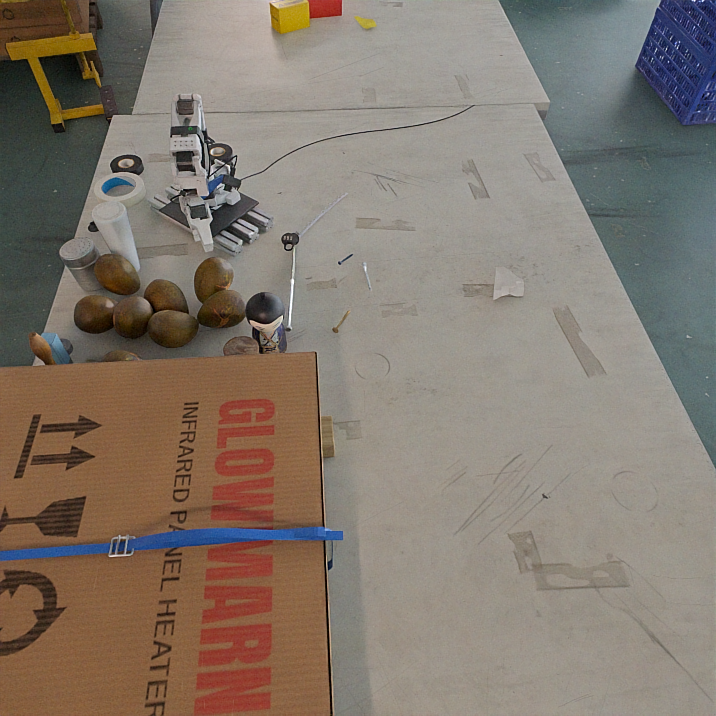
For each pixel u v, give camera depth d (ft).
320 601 2.330
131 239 3.984
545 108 5.728
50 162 8.986
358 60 6.151
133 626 2.267
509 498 3.172
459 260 4.315
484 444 3.373
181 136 3.709
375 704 2.579
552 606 2.837
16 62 10.811
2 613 2.295
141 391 2.932
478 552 2.990
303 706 2.112
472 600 2.847
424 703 2.584
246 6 6.895
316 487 2.626
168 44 6.298
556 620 2.799
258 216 4.440
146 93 5.687
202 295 3.913
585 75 10.813
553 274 4.235
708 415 6.338
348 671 2.655
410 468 3.273
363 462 3.292
